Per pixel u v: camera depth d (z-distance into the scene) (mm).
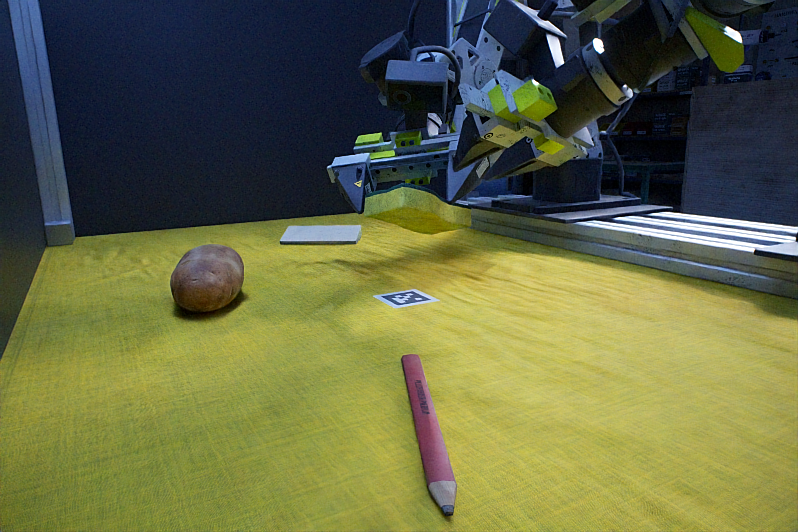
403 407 335
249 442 300
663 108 5460
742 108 2600
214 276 506
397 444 295
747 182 2622
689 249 622
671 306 521
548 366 391
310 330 474
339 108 1163
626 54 433
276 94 1096
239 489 259
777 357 399
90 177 970
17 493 260
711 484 256
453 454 285
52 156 903
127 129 983
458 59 746
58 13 904
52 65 913
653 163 3406
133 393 361
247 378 381
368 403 341
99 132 963
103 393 362
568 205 827
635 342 433
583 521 233
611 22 661
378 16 1166
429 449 276
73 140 947
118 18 945
